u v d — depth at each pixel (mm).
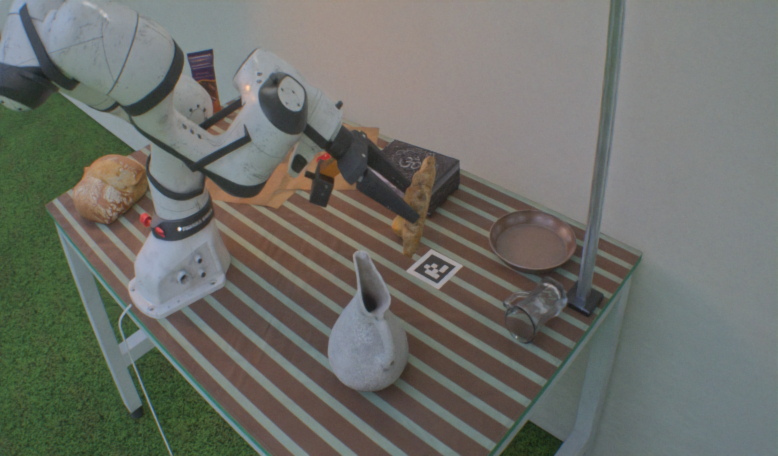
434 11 1427
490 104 1431
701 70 1038
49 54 709
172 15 2314
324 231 1328
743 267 1129
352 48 1677
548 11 1219
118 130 3293
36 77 711
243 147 921
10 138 3530
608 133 937
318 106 1002
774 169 1002
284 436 932
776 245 1054
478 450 900
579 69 1228
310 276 1219
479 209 1364
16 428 1797
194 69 1650
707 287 1211
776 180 1006
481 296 1155
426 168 1124
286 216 1376
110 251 1305
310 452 909
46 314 2247
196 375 1030
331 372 1030
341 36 1687
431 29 1457
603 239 1265
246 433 948
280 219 1368
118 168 1399
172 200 1109
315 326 1114
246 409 973
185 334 1106
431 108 1568
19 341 2126
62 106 3811
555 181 1392
